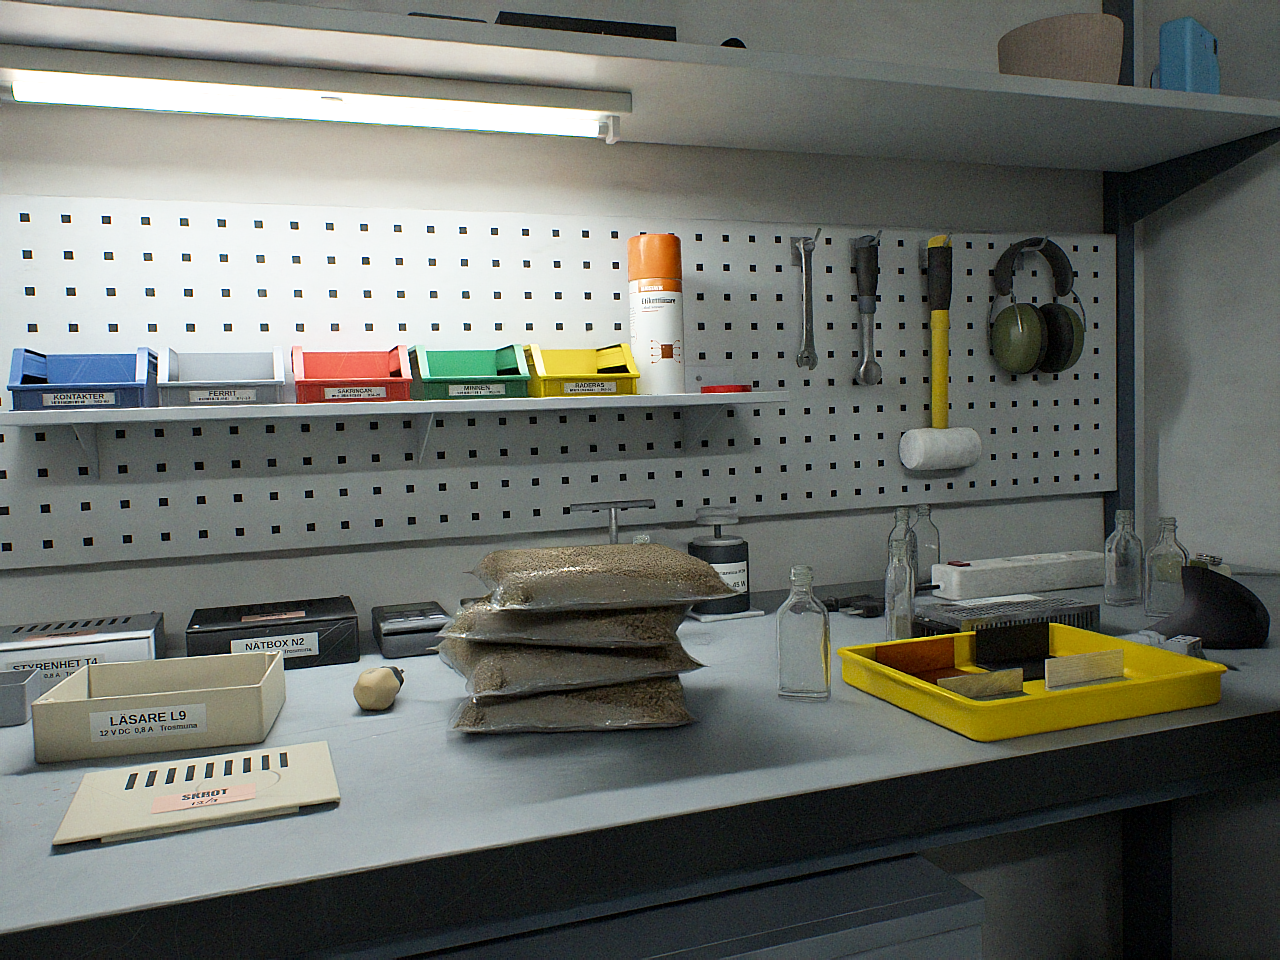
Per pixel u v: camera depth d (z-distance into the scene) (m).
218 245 1.129
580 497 1.284
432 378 1.063
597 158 1.303
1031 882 1.595
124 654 0.961
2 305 1.062
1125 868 1.587
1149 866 1.547
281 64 0.963
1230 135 1.342
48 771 0.730
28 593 1.111
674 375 1.210
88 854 0.584
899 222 1.457
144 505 1.117
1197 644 0.917
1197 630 0.973
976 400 1.478
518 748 0.747
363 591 1.231
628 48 0.976
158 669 0.874
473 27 0.926
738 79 1.051
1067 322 1.429
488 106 1.041
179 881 0.545
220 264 1.131
